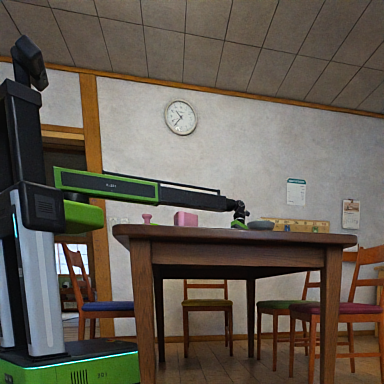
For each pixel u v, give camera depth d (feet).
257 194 11.336
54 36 8.328
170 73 9.725
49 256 4.152
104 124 9.906
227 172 10.981
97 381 4.728
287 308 7.112
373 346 10.611
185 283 9.729
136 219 10.537
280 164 11.363
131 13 7.634
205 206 5.841
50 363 4.212
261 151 11.139
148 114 10.146
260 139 11.069
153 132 10.258
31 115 3.883
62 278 29.514
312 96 10.851
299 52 8.860
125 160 10.195
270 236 3.655
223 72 9.675
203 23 7.912
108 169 10.122
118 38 8.388
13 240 4.775
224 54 8.942
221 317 11.720
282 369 7.463
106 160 10.070
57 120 9.605
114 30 8.132
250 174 11.172
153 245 3.644
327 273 4.111
